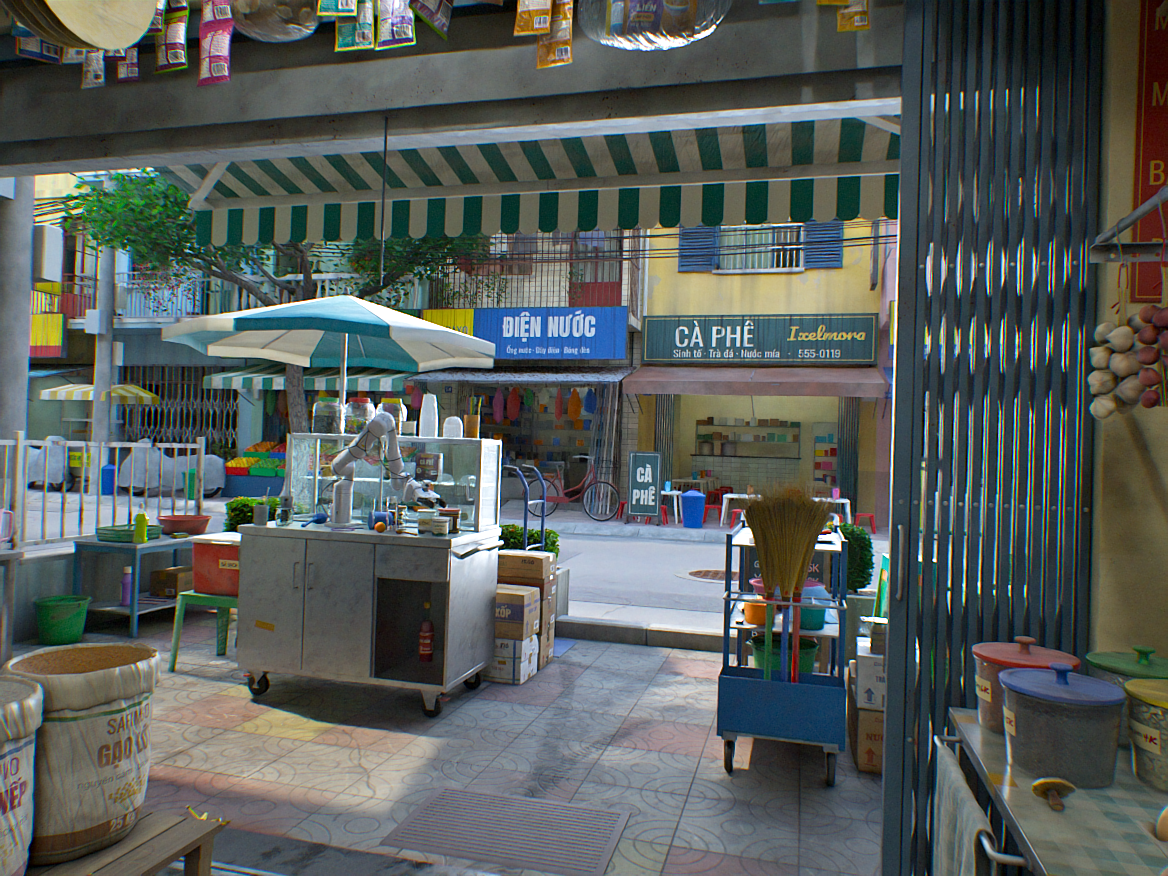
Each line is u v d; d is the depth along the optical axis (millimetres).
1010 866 1822
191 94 2568
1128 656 1496
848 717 3771
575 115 2292
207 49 2088
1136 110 1749
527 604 4392
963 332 1872
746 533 3814
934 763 1867
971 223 1873
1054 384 1821
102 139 2722
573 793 2992
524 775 3142
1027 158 1846
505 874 2408
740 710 3158
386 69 2390
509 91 2288
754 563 4586
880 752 3266
